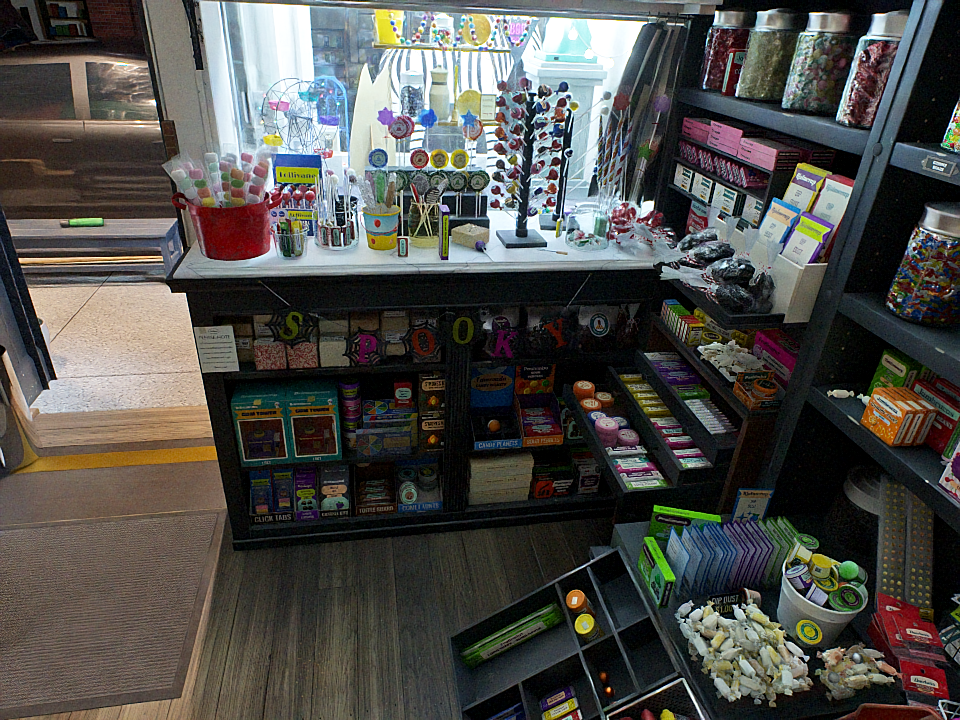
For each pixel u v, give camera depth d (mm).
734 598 1322
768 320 1410
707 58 1795
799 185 1475
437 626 2006
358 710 1757
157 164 4846
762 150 1565
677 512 1477
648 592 1379
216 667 1850
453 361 2026
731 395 1589
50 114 4611
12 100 4555
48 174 4747
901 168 1190
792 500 1591
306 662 1877
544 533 2384
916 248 1153
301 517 2264
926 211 1141
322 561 2218
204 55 1705
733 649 1169
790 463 1525
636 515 2218
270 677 1830
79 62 4595
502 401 2383
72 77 4598
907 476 1170
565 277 1934
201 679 1816
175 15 1656
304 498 2260
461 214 2078
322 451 2185
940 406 1199
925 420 1196
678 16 1806
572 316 2203
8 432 2490
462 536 2353
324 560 2222
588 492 2457
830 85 1408
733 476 1616
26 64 4542
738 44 1733
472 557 2265
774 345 1696
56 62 4571
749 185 1647
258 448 2161
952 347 1103
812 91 1425
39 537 2250
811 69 1419
